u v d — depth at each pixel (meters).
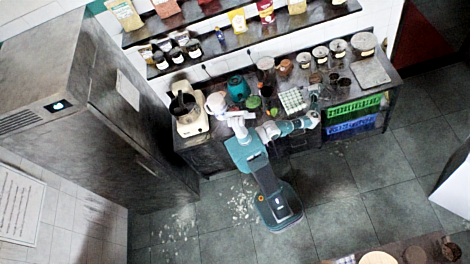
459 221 2.384
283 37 2.446
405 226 2.485
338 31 2.490
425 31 3.472
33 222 1.952
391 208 2.591
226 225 2.922
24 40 1.886
